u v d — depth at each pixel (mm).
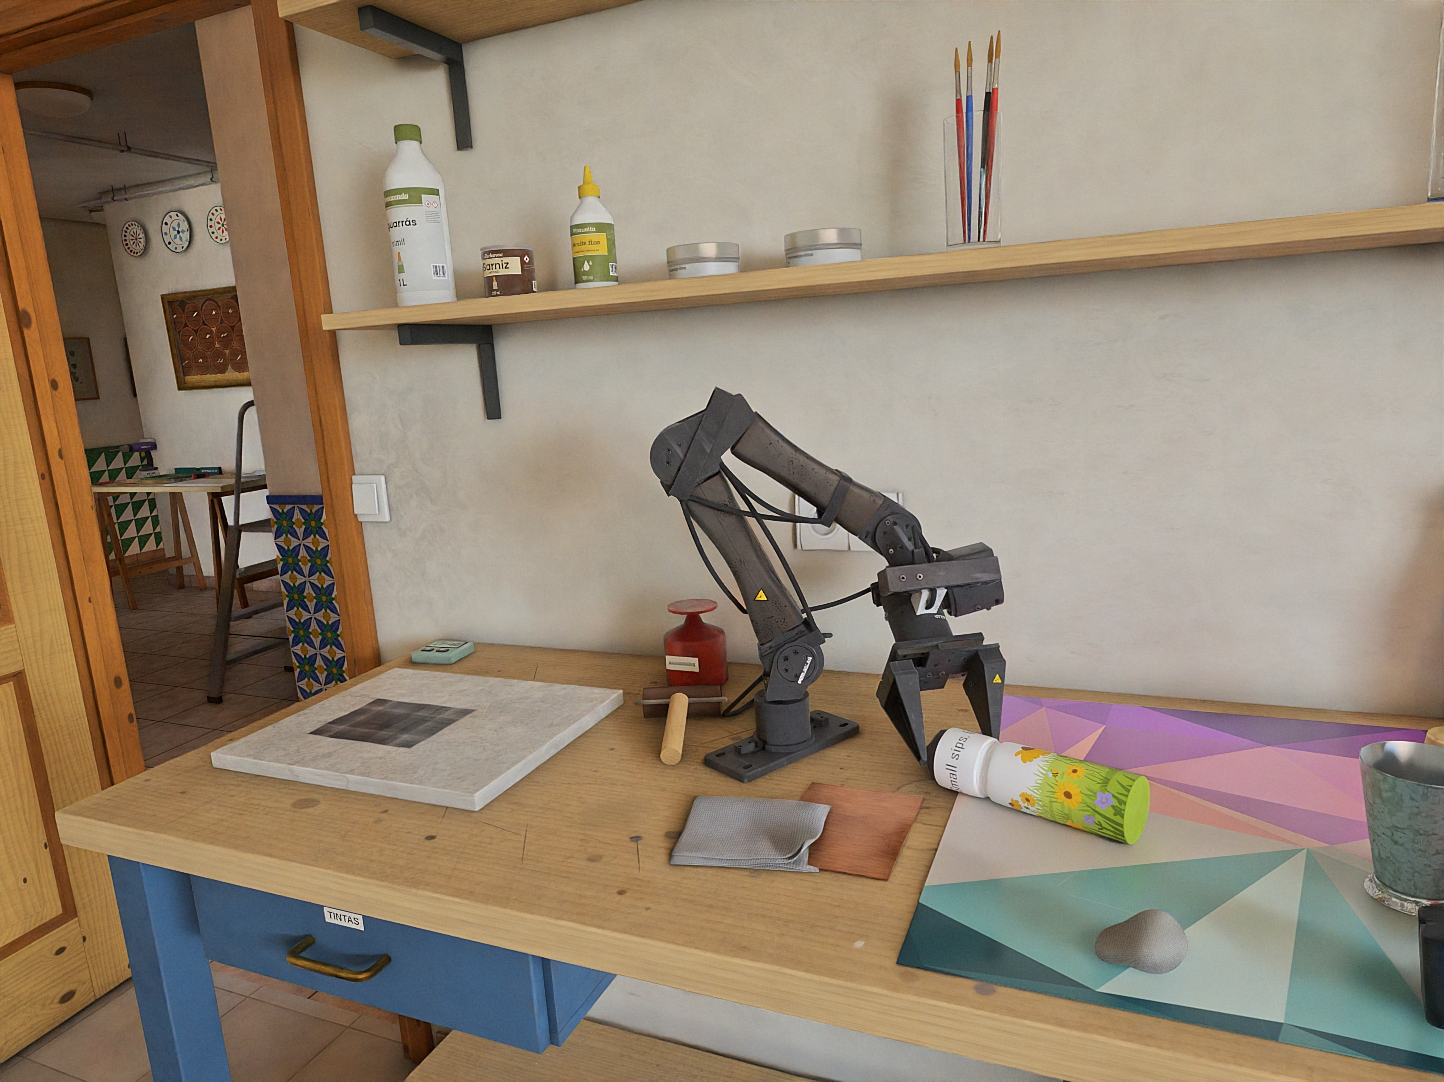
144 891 1080
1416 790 691
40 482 2030
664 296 1107
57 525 2064
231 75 3120
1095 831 845
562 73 1338
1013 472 1203
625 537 1452
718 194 1283
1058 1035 626
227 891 989
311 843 941
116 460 7354
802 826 882
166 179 5852
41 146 4904
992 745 928
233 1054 1930
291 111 1519
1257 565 1114
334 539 1679
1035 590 1222
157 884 1092
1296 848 818
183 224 5879
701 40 1250
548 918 788
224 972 2202
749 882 822
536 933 795
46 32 1745
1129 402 1133
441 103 1427
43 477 2036
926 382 1224
